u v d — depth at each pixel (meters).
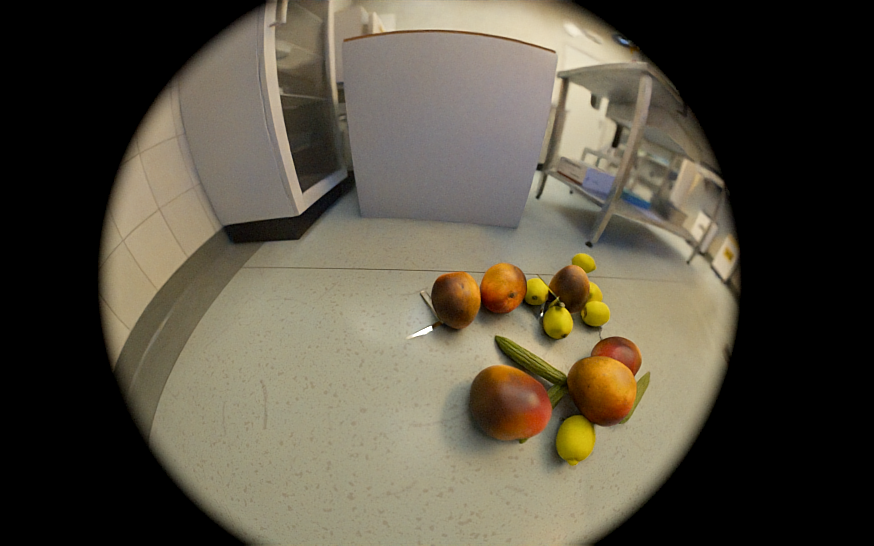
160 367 0.271
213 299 0.494
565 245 0.762
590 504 0.138
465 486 0.219
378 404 0.328
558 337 0.395
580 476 0.191
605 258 0.705
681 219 0.693
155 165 0.262
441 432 0.292
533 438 0.268
